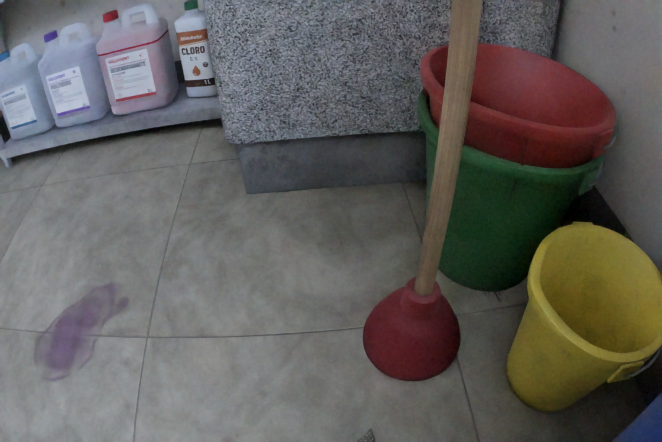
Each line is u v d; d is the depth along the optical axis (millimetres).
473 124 438
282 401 504
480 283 614
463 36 274
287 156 766
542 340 393
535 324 402
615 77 493
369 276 660
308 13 568
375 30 596
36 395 468
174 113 955
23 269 668
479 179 476
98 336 568
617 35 460
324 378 530
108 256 699
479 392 499
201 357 552
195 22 867
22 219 788
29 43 822
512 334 563
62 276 658
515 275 597
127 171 904
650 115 428
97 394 489
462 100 310
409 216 762
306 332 586
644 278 400
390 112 700
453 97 310
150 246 718
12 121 903
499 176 456
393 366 510
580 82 515
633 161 486
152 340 569
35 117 916
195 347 564
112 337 568
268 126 697
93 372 517
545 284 489
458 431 460
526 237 520
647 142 446
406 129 726
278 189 816
